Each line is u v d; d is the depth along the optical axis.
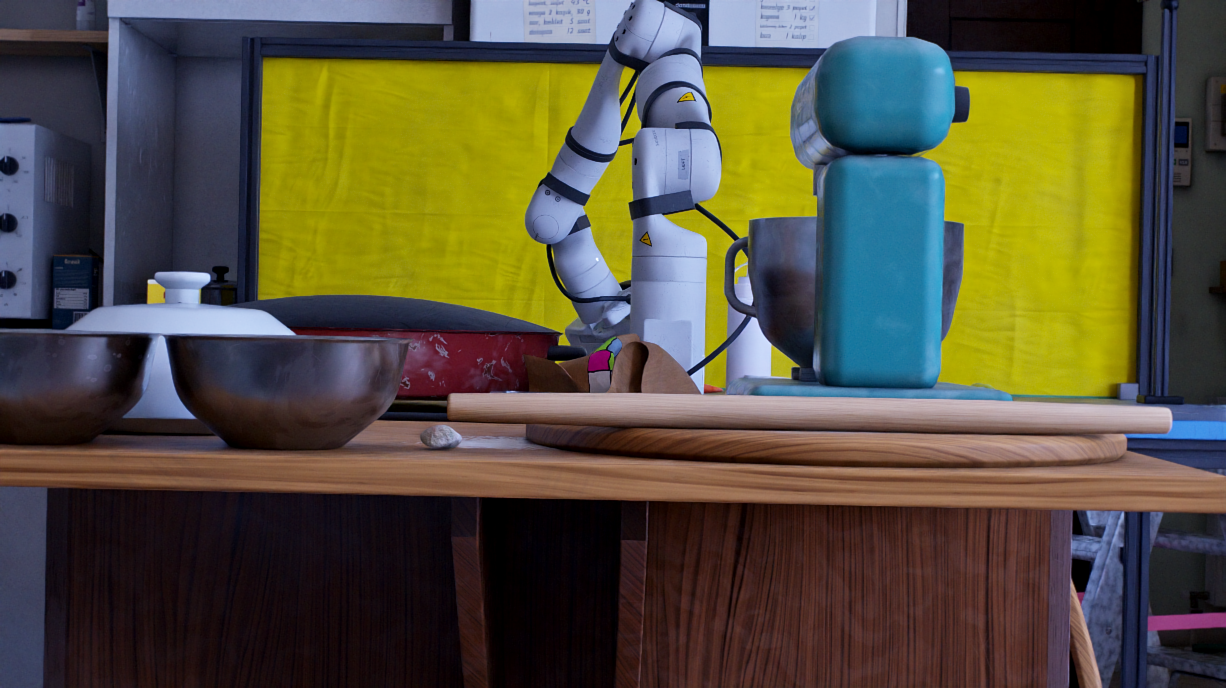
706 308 3.753
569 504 1.837
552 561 1.837
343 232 3.761
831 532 1.837
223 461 1.368
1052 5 6.703
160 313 1.607
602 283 3.351
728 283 2.160
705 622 1.837
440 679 1.838
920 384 1.876
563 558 1.837
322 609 1.837
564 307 3.753
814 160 2.063
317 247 3.762
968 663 1.838
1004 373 3.739
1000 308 3.738
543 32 3.837
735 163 3.746
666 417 1.434
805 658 1.838
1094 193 3.740
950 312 2.065
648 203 2.774
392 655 1.837
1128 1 6.683
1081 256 3.740
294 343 1.384
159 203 4.376
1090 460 1.461
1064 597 1.837
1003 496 1.369
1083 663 1.894
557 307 3.754
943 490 1.369
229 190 4.521
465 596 1.558
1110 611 3.918
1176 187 6.703
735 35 3.838
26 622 3.998
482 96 3.756
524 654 1.837
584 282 3.343
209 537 1.837
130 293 4.128
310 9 3.962
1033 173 3.739
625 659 1.630
